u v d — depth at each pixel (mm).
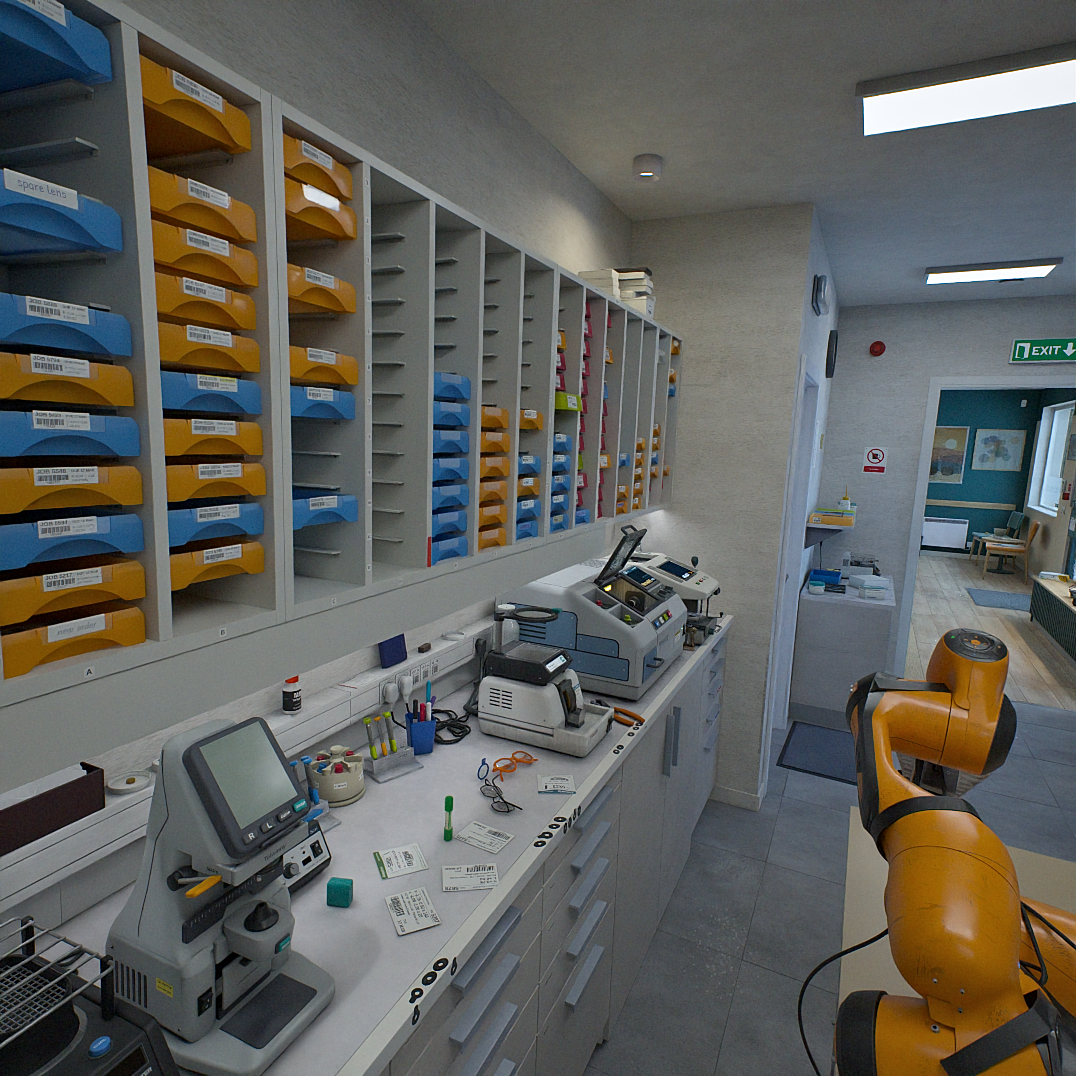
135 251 857
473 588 1671
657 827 2318
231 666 1043
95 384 836
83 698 852
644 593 2442
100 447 864
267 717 1463
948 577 9471
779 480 3070
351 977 1035
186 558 971
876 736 861
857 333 4996
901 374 4911
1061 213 2978
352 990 1012
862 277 4145
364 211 1200
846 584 4665
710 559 3243
